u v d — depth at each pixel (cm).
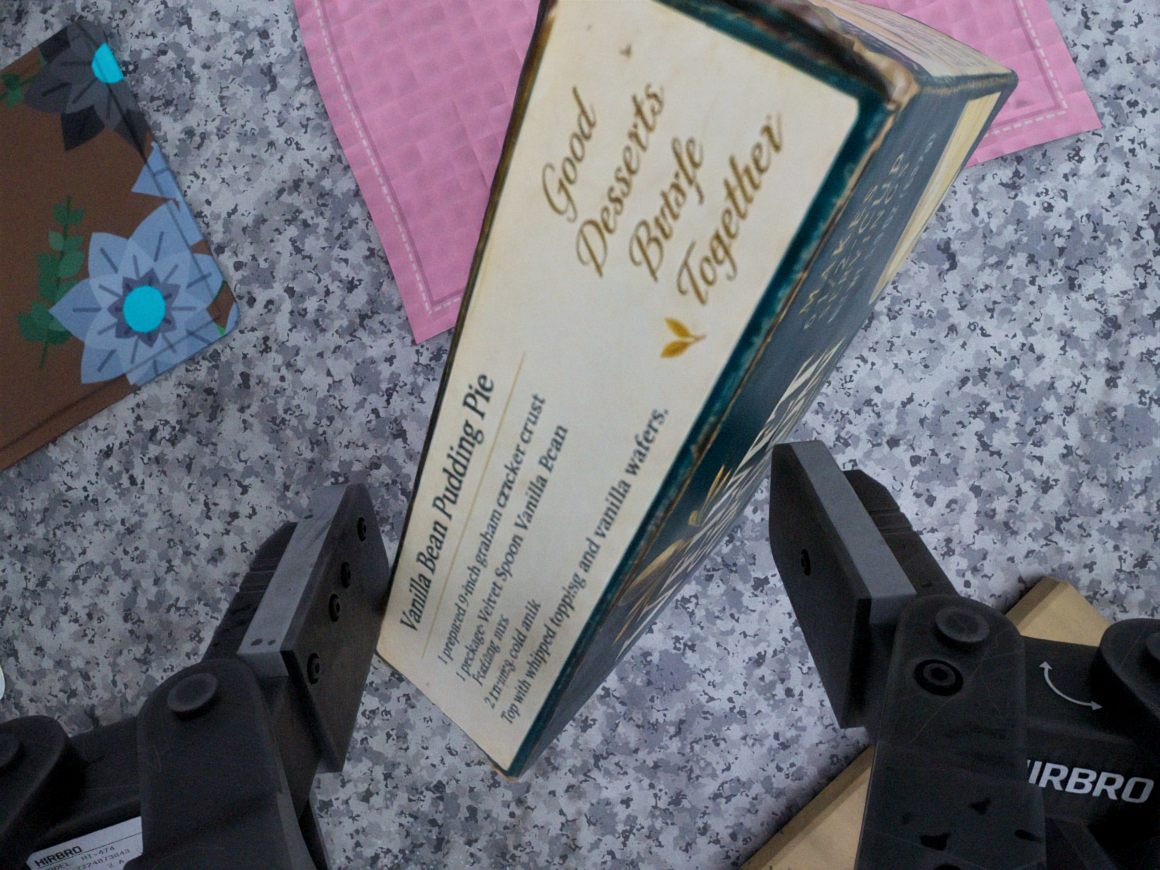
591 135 7.0
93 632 24.9
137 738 7.3
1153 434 21.9
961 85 7.3
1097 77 22.0
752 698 22.9
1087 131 22.1
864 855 5.2
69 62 24.8
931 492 22.5
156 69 24.7
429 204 23.7
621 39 6.5
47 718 7.7
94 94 24.7
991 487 22.3
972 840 5.3
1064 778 7.4
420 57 23.8
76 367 24.7
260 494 24.3
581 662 9.7
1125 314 22.0
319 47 24.0
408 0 23.8
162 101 24.7
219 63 24.5
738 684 23.0
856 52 5.4
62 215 24.8
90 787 7.5
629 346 7.5
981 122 10.4
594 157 7.0
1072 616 20.9
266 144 24.4
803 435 22.8
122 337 24.6
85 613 24.9
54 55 24.8
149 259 24.5
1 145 25.0
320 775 24.2
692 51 6.2
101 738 8.0
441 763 23.8
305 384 24.2
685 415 7.4
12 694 25.2
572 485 8.6
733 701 23.0
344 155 24.1
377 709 24.0
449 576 10.5
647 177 6.8
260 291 24.4
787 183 6.1
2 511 25.2
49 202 24.8
